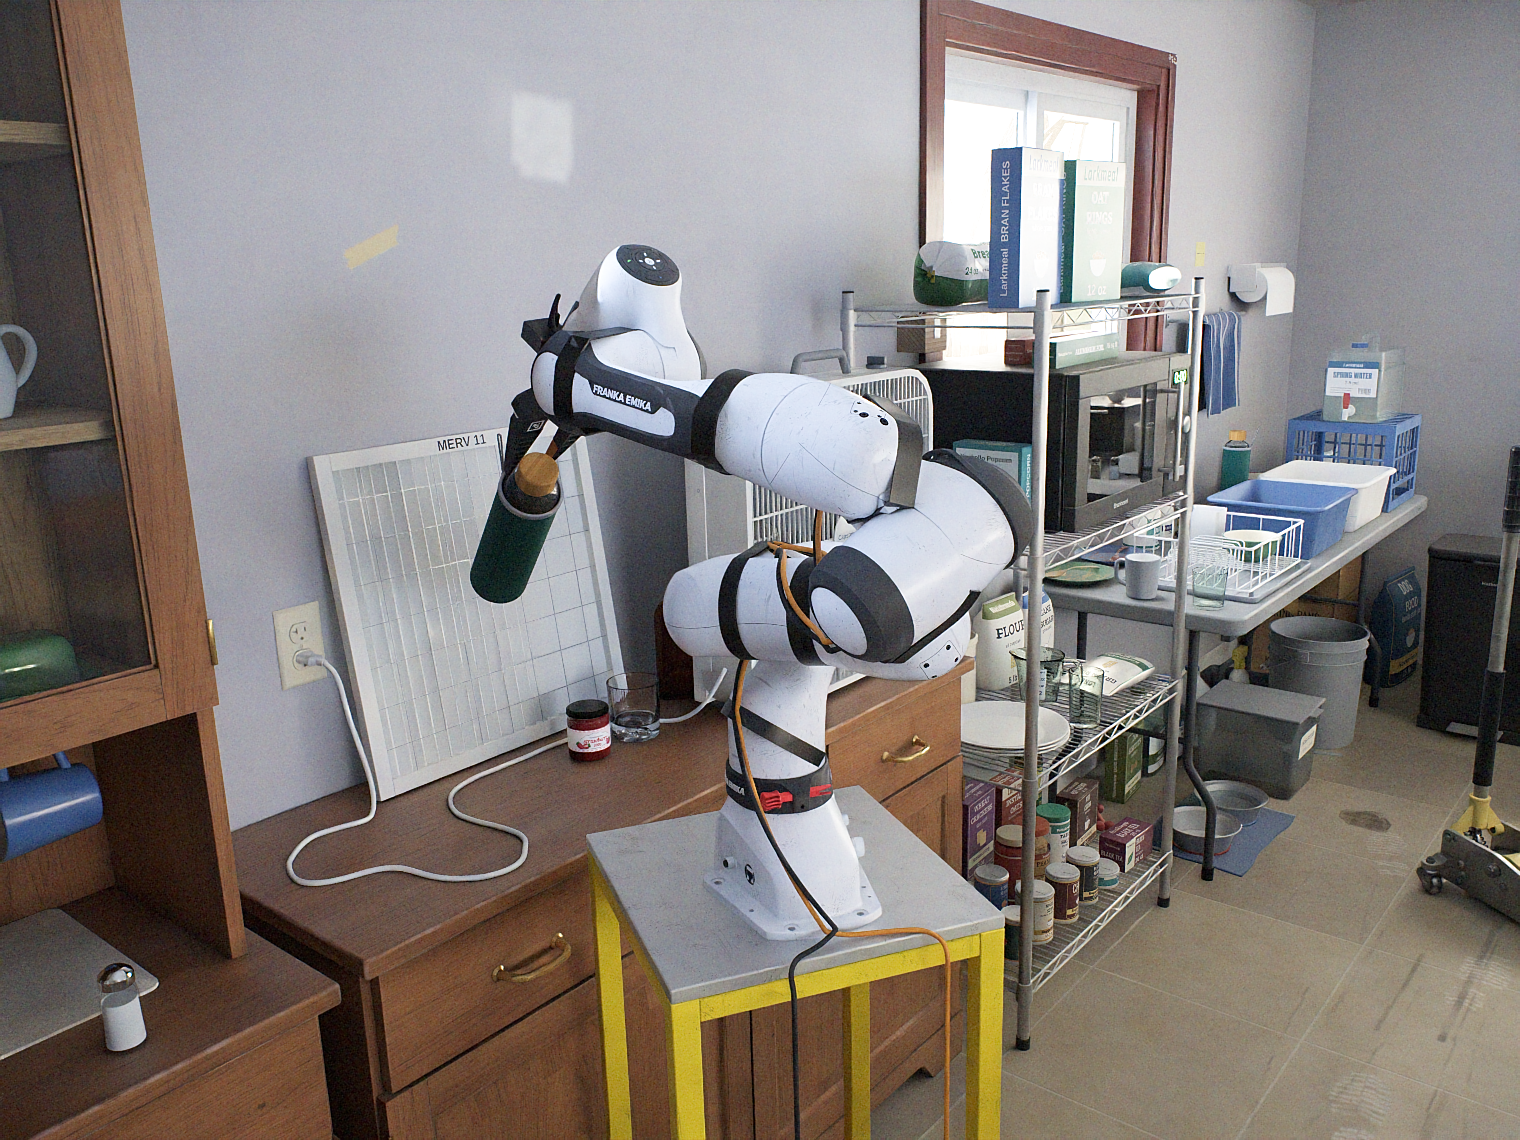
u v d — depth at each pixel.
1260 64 4.259
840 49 2.504
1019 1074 2.492
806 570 1.253
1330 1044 2.558
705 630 1.301
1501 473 4.535
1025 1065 2.519
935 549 1.033
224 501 1.644
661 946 1.318
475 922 1.494
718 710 2.116
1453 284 4.509
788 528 2.009
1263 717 3.640
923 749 2.202
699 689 2.078
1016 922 2.579
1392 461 3.974
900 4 2.638
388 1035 1.436
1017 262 2.281
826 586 1.031
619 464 2.188
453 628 1.888
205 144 1.562
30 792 1.317
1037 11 3.075
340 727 1.826
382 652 1.801
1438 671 4.120
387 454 1.801
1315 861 3.315
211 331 1.600
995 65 3.063
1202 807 3.502
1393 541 4.815
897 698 2.163
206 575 1.639
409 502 1.842
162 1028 1.285
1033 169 2.278
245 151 1.602
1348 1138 2.289
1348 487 3.660
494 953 1.544
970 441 2.439
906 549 1.030
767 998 1.280
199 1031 1.278
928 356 2.871
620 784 1.828
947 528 1.045
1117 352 2.696
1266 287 4.233
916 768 2.275
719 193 2.290
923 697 2.260
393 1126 1.459
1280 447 4.980
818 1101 2.180
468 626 1.906
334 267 1.720
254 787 1.733
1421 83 4.444
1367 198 4.629
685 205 2.227
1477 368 4.516
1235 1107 2.379
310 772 1.798
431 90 1.799
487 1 1.852
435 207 1.831
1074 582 3.231
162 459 1.253
